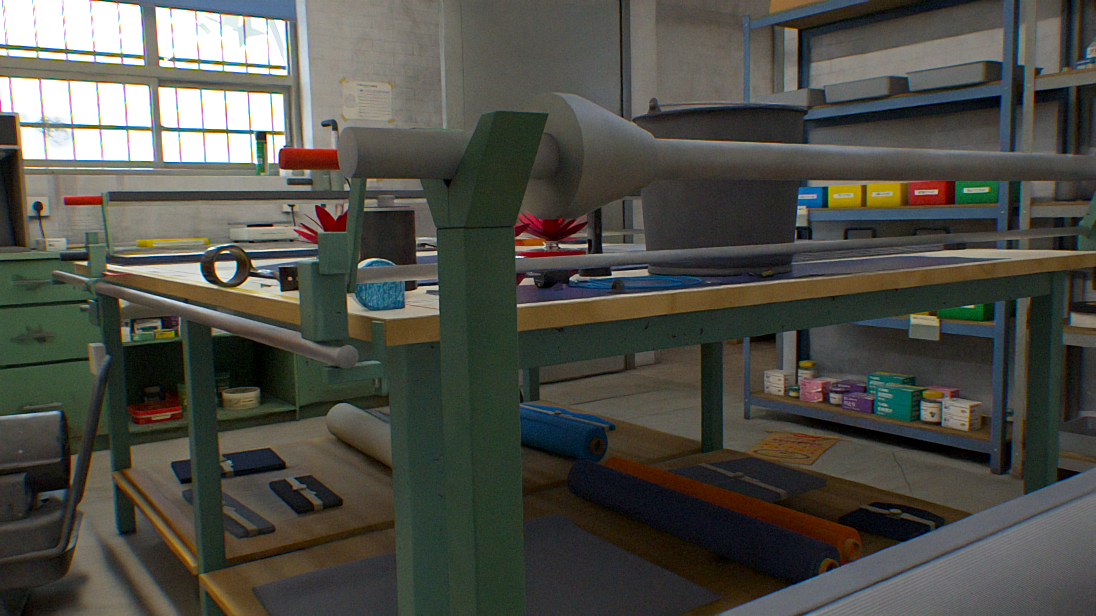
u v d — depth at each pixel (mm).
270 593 1789
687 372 5404
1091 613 986
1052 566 986
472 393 596
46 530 2154
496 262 599
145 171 4522
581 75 5112
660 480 2268
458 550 626
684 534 2015
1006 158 974
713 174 723
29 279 3643
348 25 4924
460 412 608
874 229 2338
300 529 2201
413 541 1080
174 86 4615
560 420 2821
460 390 605
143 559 2593
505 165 570
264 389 4716
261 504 2405
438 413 1086
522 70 4863
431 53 5227
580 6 5072
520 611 632
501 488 615
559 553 1991
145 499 2474
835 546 1842
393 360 1081
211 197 2293
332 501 2365
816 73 4179
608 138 619
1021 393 3107
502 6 4756
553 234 1425
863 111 3525
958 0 3578
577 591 1787
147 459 3703
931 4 3671
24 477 2154
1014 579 946
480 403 600
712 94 6559
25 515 2154
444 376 622
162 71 4534
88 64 4340
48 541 2158
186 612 2232
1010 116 3060
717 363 2815
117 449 2767
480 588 611
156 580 2438
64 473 2281
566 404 4575
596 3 5146
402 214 1196
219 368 4640
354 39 4950
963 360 3707
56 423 2252
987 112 3541
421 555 1087
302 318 981
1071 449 3020
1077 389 3334
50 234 4168
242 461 2779
